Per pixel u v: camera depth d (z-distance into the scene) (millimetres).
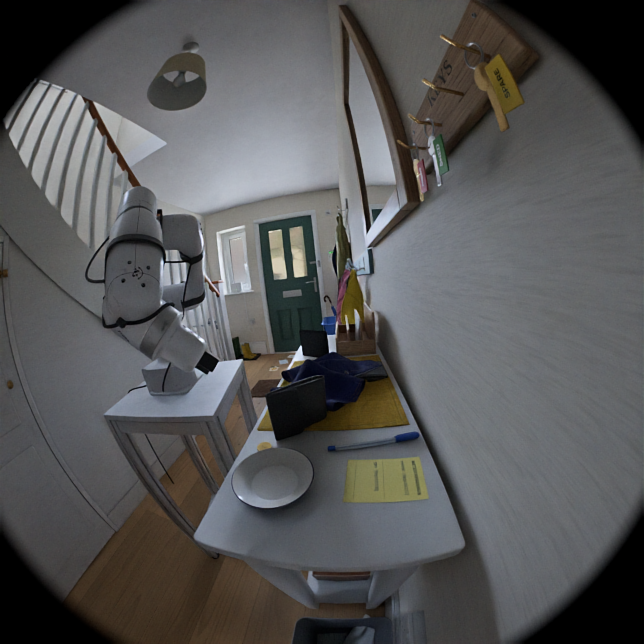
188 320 1587
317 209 2869
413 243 348
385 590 209
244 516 193
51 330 489
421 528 153
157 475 962
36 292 401
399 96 209
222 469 429
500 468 126
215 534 162
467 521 151
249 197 2704
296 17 282
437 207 230
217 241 3119
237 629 217
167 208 2169
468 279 193
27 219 272
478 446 171
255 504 194
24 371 323
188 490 931
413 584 227
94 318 749
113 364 854
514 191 96
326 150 1735
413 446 284
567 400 70
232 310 3346
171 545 549
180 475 1040
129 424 380
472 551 117
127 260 177
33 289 383
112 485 625
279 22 305
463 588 92
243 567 522
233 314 3359
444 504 173
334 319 2309
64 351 556
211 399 463
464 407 211
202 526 169
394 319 569
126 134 1060
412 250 359
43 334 444
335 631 237
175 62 289
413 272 373
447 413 257
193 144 1232
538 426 92
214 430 405
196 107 825
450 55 60
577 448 52
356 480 242
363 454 289
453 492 204
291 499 203
